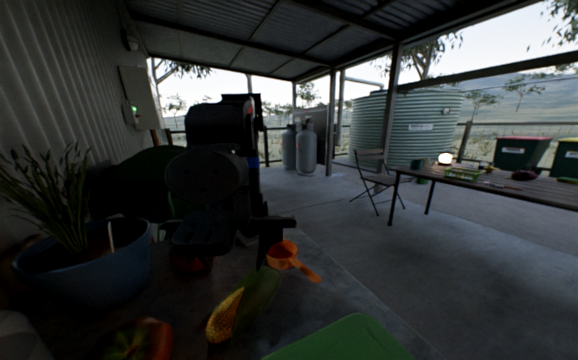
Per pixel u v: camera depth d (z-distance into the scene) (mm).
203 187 171
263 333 276
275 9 1797
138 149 1497
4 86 447
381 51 2379
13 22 490
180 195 172
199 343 266
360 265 1377
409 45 2211
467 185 1261
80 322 298
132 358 209
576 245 1534
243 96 396
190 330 283
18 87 469
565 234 1681
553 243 1565
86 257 303
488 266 1338
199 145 198
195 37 2492
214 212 196
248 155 462
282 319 295
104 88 1038
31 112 492
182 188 171
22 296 339
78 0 919
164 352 223
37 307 325
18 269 254
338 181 3349
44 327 292
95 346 229
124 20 1966
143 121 1504
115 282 300
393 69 2217
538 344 871
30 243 374
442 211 2159
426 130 3419
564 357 821
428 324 968
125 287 317
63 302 282
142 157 690
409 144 3536
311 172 3807
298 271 390
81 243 312
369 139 3899
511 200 2403
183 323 293
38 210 279
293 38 2370
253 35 2311
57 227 299
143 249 334
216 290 350
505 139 3254
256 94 430
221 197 173
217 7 1860
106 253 312
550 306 1044
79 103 741
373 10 1734
